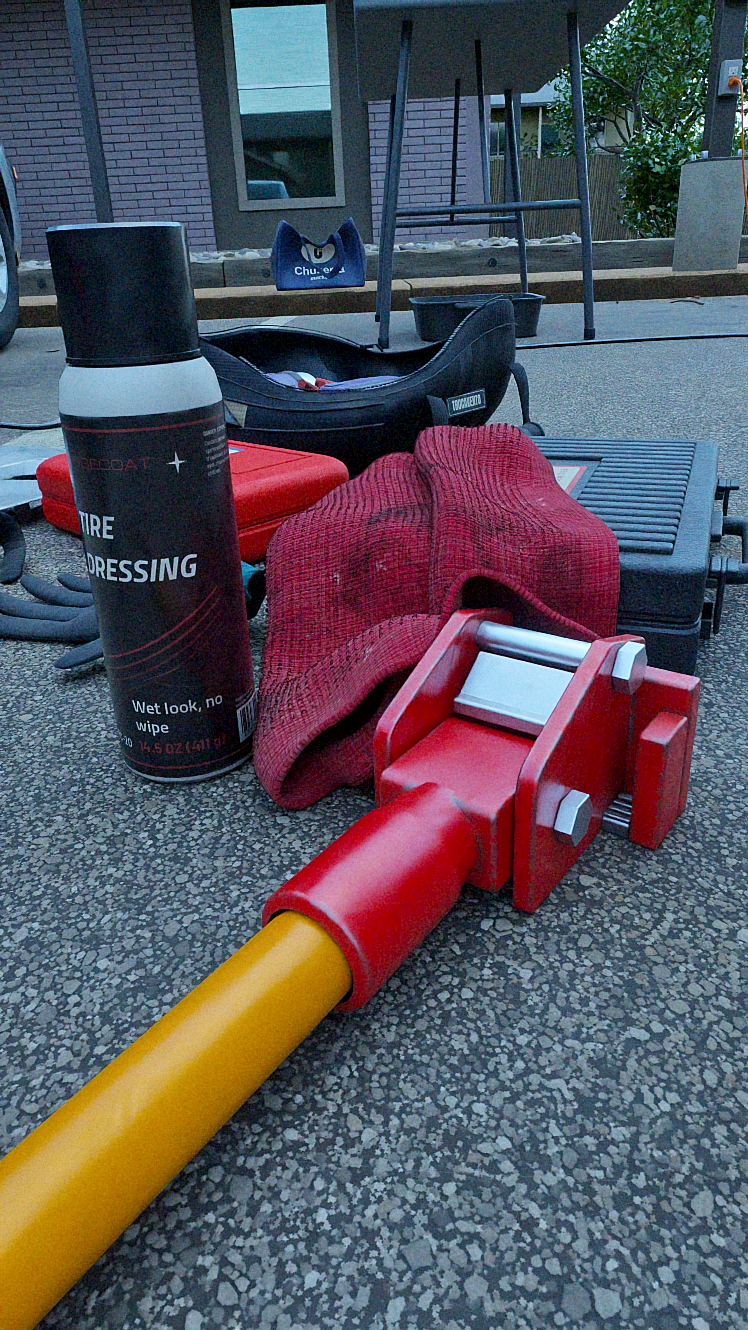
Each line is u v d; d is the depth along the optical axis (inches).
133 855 14.20
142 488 13.69
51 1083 10.28
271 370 49.72
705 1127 9.42
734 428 44.20
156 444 13.48
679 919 12.32
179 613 14.62
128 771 16.57
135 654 14.92
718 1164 9.03
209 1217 8.75
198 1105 8.44
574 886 13.05
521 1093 9.89
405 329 111.86
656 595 18.14
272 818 14.97
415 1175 9.06
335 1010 10.71
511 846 12.29
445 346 36.72
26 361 93.74
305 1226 8.63
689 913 12.43
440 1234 8.51
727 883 12.97
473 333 37.67
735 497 32.37
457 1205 8.76
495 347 38.88
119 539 14.07
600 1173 9.00
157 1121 8.15
